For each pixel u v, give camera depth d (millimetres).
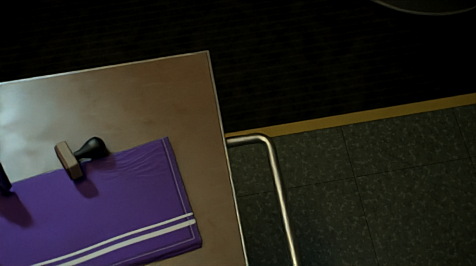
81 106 1138
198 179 1074
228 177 1075
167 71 1166
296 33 2106
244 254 1019
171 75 1162
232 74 2043
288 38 2098
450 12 2115
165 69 1168
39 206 1056
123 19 2143
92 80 1161
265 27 2118
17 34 2126
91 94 1149
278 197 1071
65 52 2091
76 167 1048
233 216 1045
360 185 1874
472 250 1784
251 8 2152
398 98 1994
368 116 1969
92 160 1091
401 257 1780
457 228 1812
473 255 1778
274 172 1089
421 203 1847
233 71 2048
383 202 1850
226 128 1961
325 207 1847
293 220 1832
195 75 1161
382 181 1878
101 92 1150
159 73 1165
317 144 1934
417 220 1825
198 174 1078
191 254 1019
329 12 2139
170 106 1135
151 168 1081
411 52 2066
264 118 1973
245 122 1968
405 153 1915
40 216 1048
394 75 2030
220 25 2125
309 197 1861
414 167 1895
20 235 1035
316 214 1839
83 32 2124
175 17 2142
